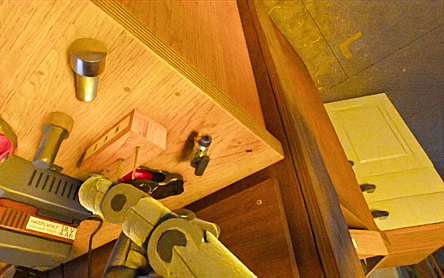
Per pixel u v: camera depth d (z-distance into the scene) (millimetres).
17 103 306
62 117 317
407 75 1480
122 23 248
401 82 1516
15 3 224
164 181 410
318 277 313
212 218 445
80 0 226
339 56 1359
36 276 633
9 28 240
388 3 1164
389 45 1327
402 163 1272
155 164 413
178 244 105
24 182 366
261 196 402
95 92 283
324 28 1238
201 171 334
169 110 330
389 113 1466
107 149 323
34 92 296
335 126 1483
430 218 1100
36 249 357
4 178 350
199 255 102
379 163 1295
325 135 865
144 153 334
